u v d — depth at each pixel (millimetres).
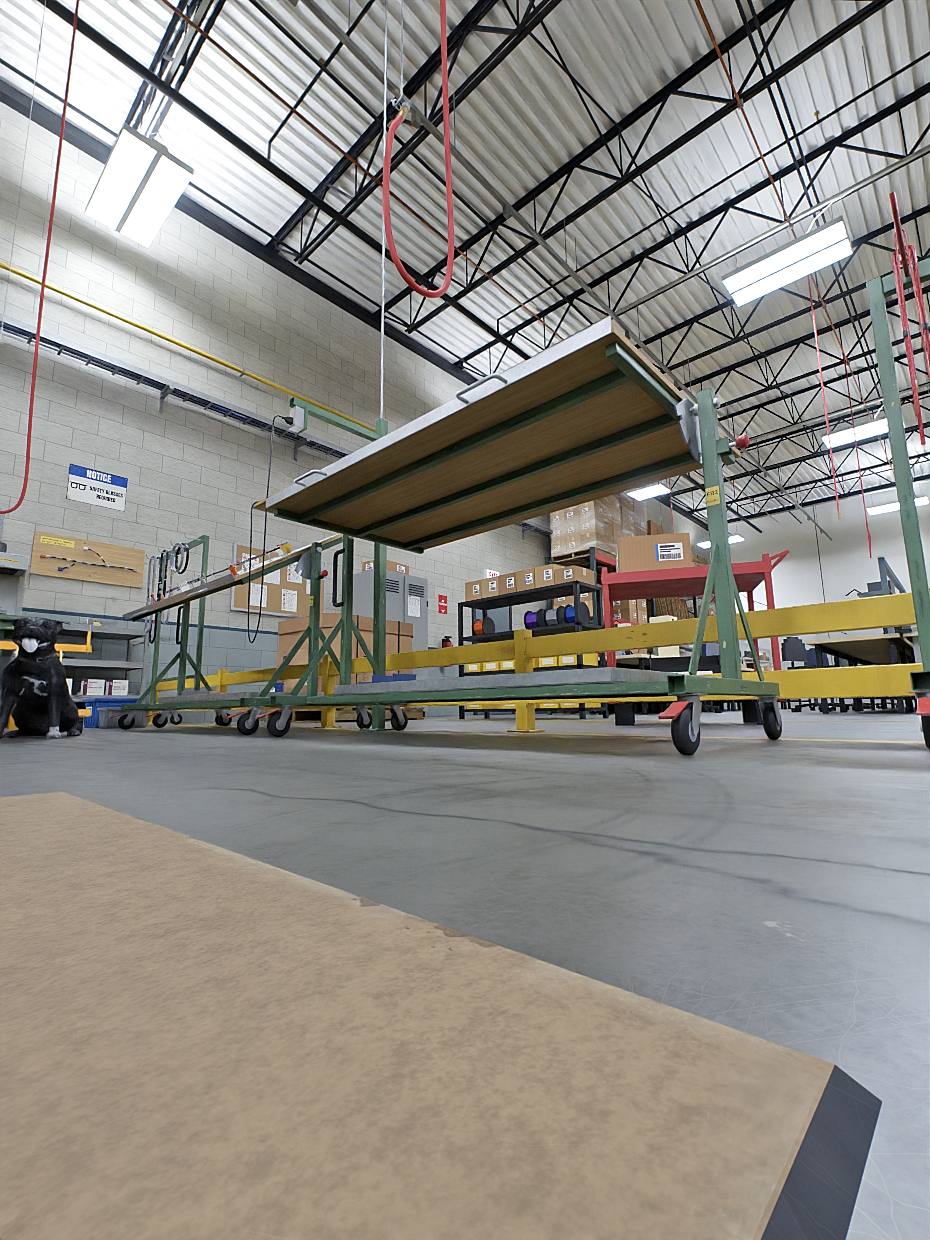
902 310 1478
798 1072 149
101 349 5683
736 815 525
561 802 610
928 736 1148
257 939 242
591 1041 165
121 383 5783
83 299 5528
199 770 1004
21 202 5325
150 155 4900
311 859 390
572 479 2091
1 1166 122
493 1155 123
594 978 213
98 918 269
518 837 448
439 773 903
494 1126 132
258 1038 169
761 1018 184
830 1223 110
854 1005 192
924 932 252
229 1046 165
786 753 1182
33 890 314
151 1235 105
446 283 1560
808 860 370
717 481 1502
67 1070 155
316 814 560
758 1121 132
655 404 1580
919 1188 119
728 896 303
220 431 6511
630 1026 172
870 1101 144
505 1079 148
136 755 1386
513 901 300
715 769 905
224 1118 136
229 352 6715
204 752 1457
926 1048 167
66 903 291
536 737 1967
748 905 289
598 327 1297
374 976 207
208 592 3141
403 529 2643
